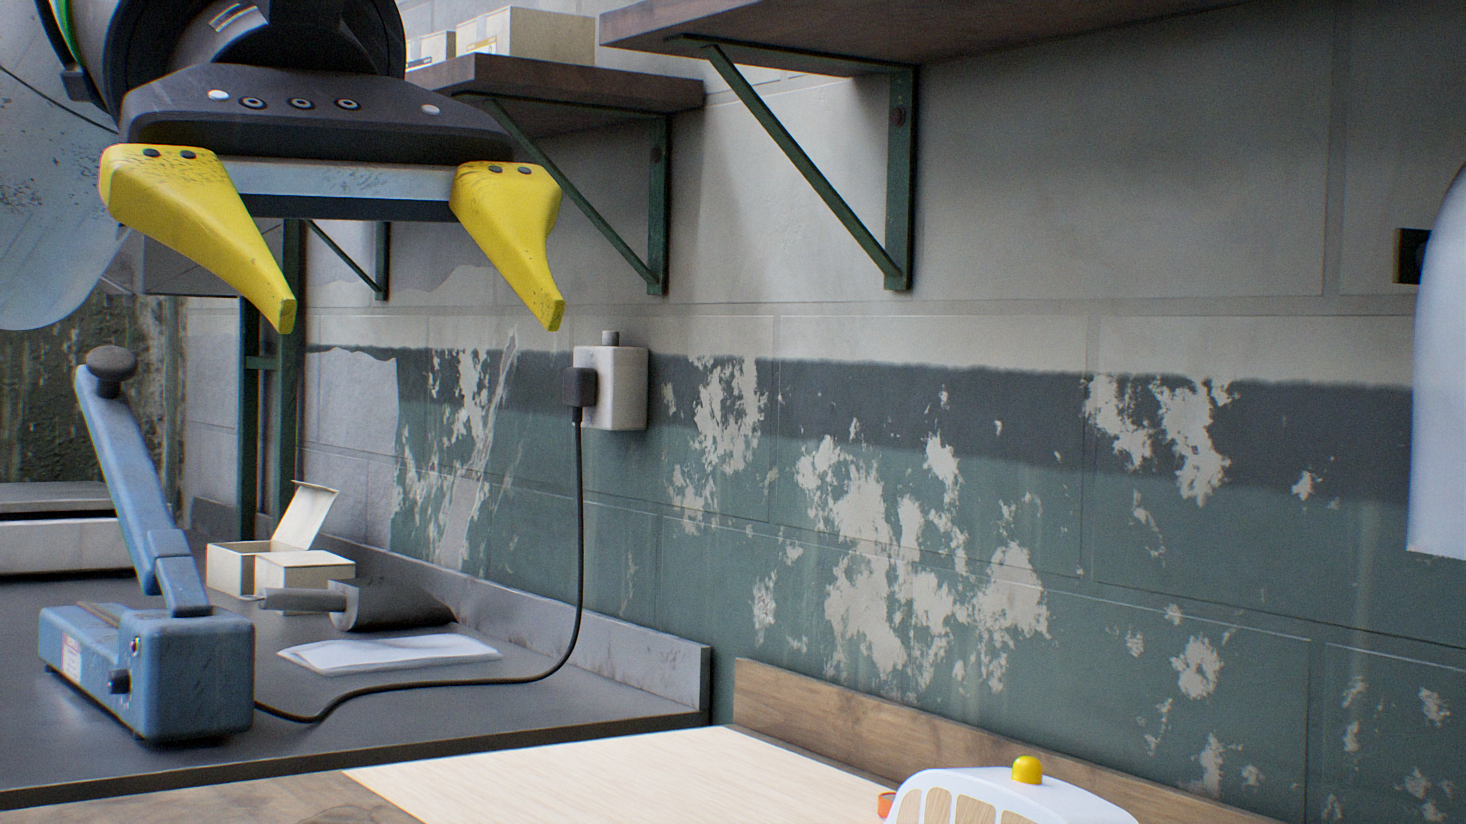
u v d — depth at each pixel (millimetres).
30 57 650
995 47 1320
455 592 2139
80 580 2436
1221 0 1132
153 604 2235
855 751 1454
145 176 481
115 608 1805
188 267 2534
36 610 2172
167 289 2520
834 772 1430
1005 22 1220
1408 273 893
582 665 1861
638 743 1515
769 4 1176
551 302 491
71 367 3170
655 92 1652
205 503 3017
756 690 1579
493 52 1691
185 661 1456
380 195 538
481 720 1598
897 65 1398
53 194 673
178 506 3187
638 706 1674
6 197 667
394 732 1542
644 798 1334
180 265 2528
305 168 522
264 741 1500
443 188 547
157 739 1449
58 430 3164
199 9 563
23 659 1852
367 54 566
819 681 1507
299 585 2173
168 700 1450
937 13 1193
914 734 1389
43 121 658
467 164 545
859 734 1450
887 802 1286
